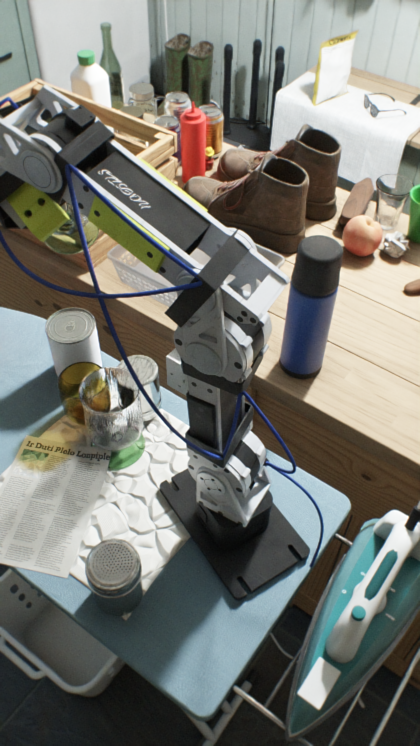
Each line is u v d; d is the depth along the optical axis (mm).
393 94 2734
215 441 777
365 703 1642
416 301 1307
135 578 818
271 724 1609
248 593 898
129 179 622
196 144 1476
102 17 3076
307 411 1152
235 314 615
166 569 919
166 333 1270
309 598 1662
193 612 881
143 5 3257
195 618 875
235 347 647
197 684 822
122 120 1443
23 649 1490
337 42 2520
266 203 1335
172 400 1114
